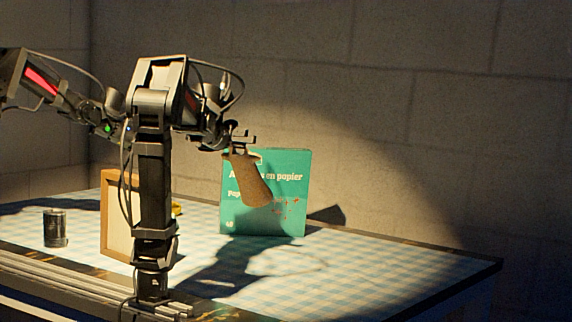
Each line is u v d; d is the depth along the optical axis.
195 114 1.665
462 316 2.395
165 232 1.578
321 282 1.884
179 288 1.795
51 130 2.952
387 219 2.465
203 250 2.107
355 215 2.525
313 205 2.604
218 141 1.839
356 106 2.442
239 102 2.680
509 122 2.194
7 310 2.990
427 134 2.334
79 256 2.003
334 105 2.483
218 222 2.310
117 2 2.883
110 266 1.933
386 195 2.449
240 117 2.690
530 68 2.133
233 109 2.699
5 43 2.704
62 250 2.048
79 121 2.060
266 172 2.222
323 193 2.573
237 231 2.273
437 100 2.295
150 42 2.838
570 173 2.133
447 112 2.286
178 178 2.900
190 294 1.763
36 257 1.983
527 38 2.120
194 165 2.846
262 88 2.617
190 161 2.852
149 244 1.604
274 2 2.524
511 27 2.137
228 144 1.881
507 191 2.238
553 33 2.082
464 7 2.195
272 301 1.738
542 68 2.115
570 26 2.055
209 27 2.683
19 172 2.881
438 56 2.266
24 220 2.333
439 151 2.324
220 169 2.785
